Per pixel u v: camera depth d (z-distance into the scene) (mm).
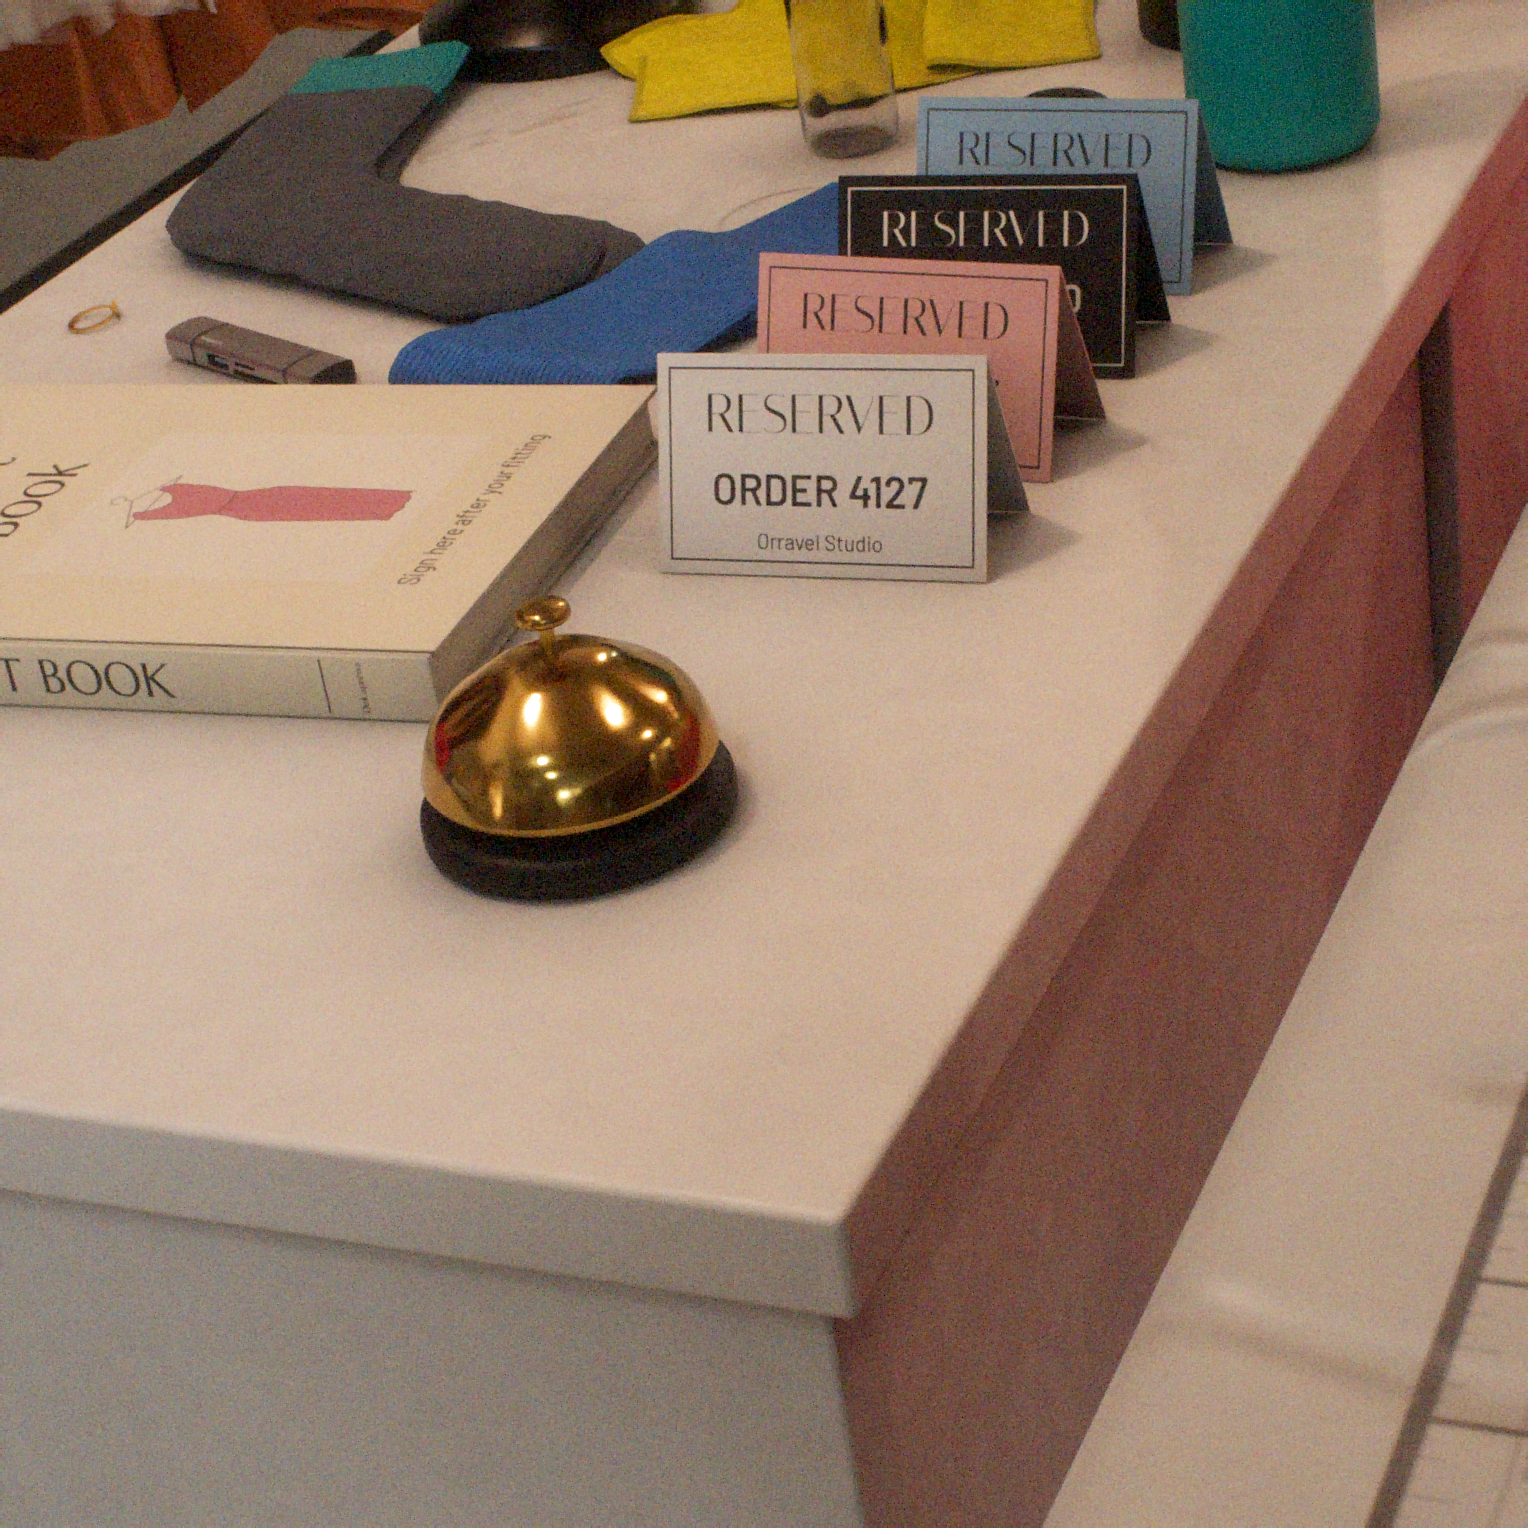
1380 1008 447
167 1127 810
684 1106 785
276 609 1002
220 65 3201
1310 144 1256
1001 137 1194
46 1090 829
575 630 1012
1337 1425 377
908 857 869
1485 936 458
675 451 1029
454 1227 788
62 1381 884
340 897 892
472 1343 814
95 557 1054
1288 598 1126
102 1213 844
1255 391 1095
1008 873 855
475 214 1305
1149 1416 383
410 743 963
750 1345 778
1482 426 1328
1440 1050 437
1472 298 1294
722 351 1189
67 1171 831
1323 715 1181
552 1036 819
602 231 1291
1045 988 855
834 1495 792
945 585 1003
